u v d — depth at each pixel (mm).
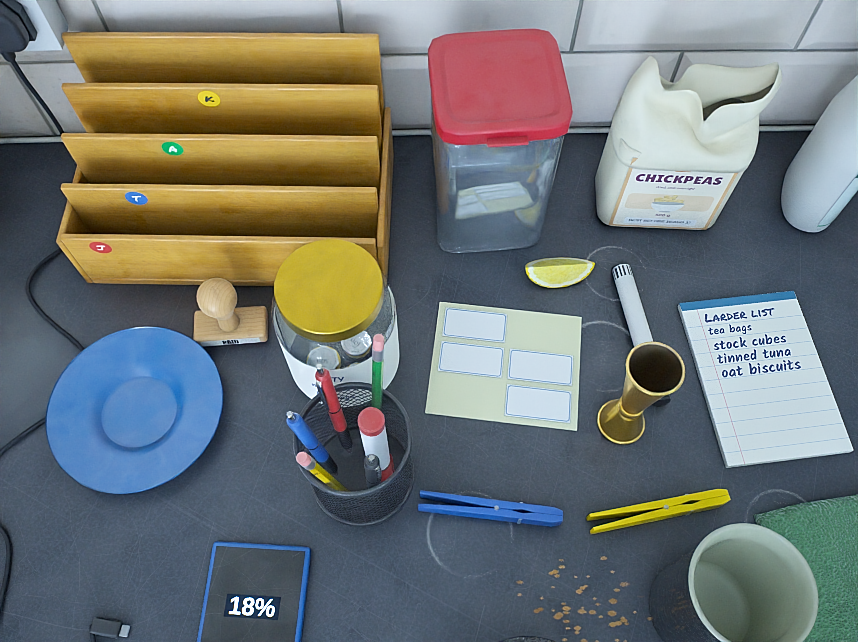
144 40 637
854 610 571
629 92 618
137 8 640
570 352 672
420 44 679
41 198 752
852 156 634
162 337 666
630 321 672
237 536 606
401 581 590
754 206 740
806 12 653
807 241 722
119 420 644
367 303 537
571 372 663
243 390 661
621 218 714
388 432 633
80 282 709
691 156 625
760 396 648
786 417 639
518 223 734
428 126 778
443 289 703
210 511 615
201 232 694
